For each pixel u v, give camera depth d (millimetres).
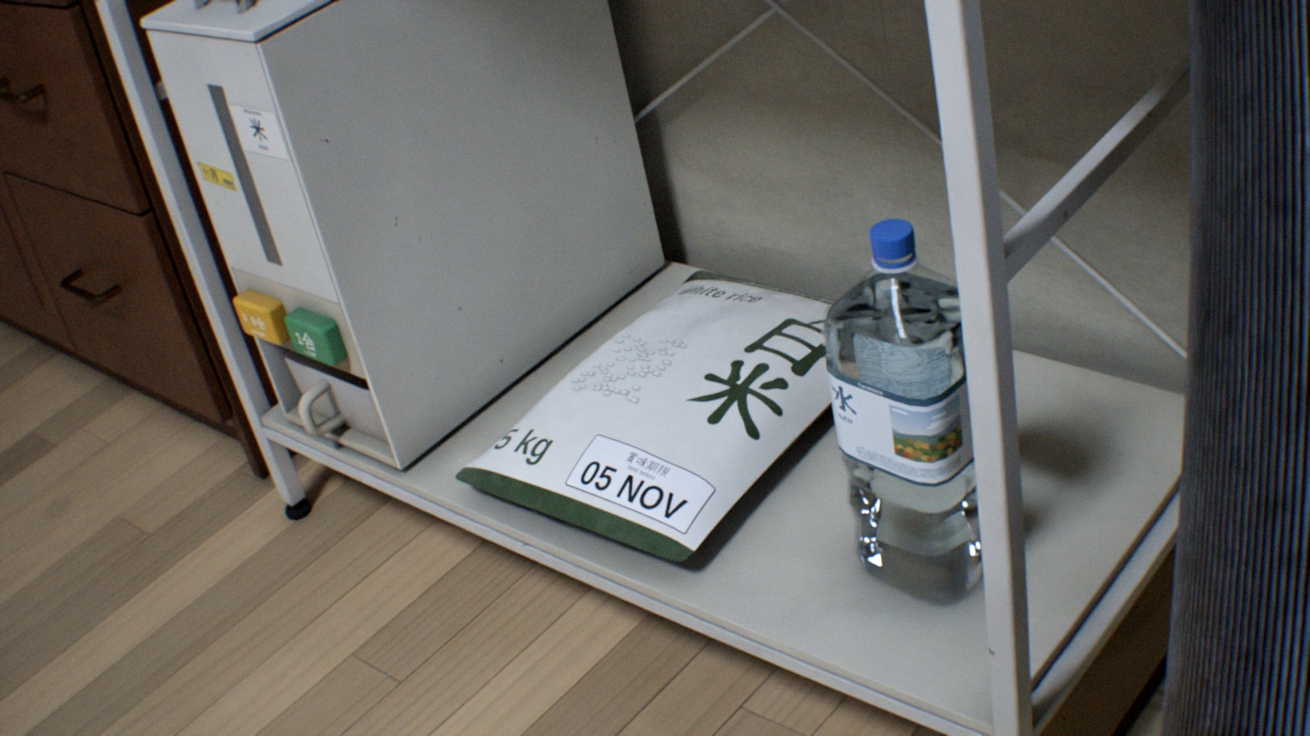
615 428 1345
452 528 1605
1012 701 1023
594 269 1596
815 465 1351
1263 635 696
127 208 1550
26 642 1566
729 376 1369
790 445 1352
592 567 1300
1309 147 697
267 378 1717
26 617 1604
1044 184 1345
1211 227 762
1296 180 701
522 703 1370
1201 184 776
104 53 1454
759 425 1329
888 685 1116
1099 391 1358
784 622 1194
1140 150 1257
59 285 1814
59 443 1903
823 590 1216
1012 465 918
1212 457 745
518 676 1400
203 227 1602
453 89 1389
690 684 1352
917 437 1083
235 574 1605
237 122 1304
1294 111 704
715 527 1307
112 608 1592
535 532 1347
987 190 814
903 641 1150
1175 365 1353
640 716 1330
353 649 1471
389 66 1325
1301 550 683
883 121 1429
